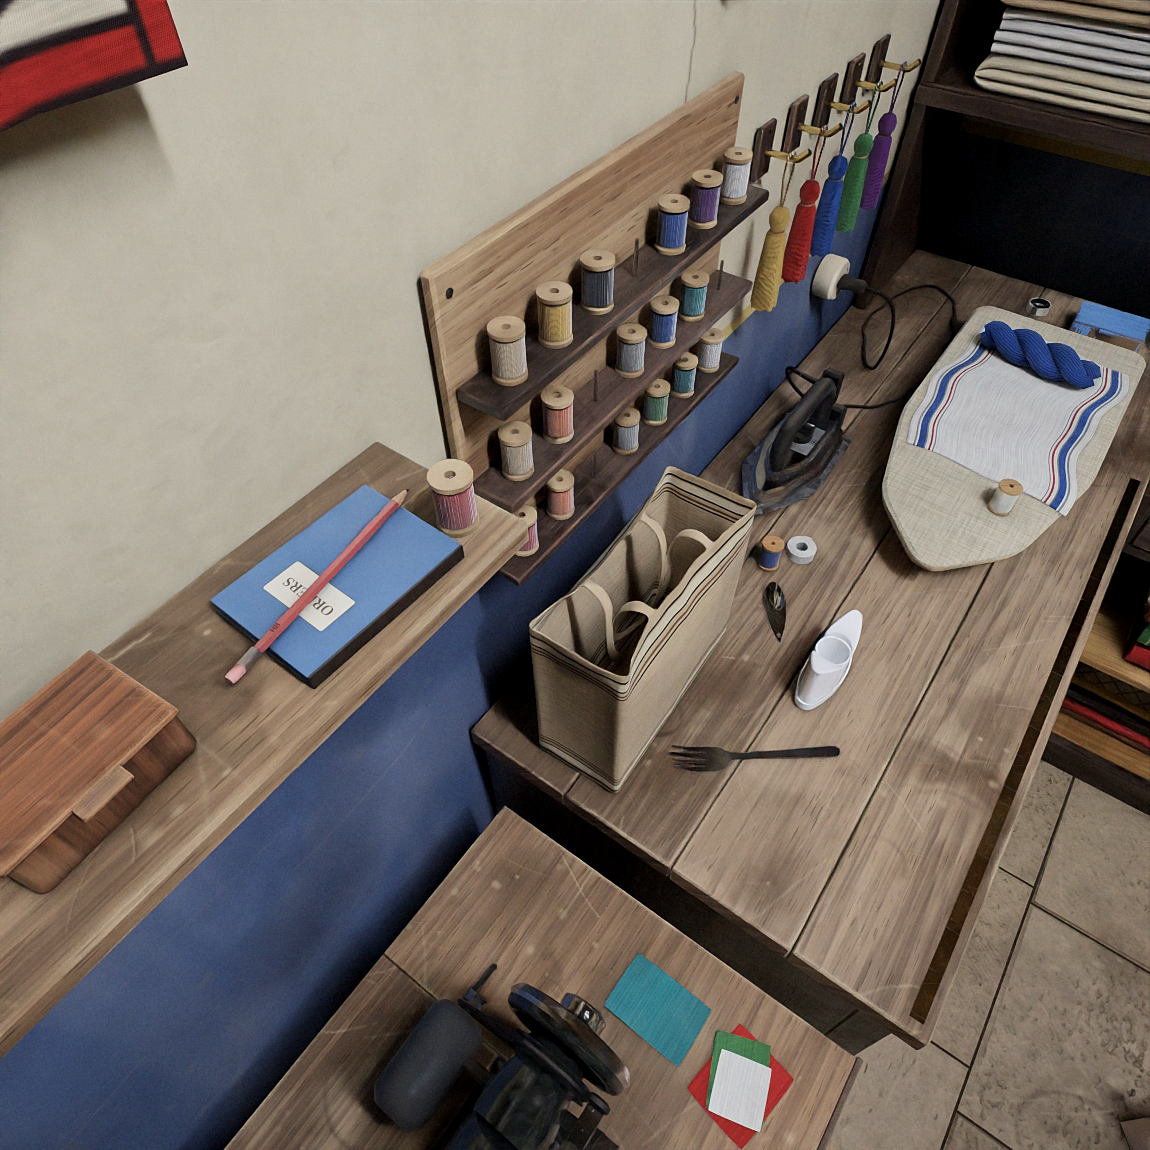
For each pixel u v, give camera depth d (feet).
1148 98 3.769
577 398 2.602
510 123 1.890
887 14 3.502
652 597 3.707
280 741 1.462
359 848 3.007
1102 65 3.794
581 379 2.627
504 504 2.311
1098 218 4.976
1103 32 3.741
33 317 1.230
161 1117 2.710
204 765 1.433
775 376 4.638
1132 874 5.688
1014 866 5.731
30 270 1.197
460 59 1.680
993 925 5.479
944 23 3.996
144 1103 2.577
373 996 2.945
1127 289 5.128
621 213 2.361
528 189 2.054
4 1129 2.062
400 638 1.605
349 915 3.213
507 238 1.983
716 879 2.913
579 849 3.628
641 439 2.990
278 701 1.516
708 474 4.261
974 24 4.300
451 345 1.996
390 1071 2.446
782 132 3.170
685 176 2.573
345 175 1.577
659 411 2.991
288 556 1.692
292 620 1.571
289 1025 3.226
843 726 3.303
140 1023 2.348
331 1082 2.775
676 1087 2.757
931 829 3.024
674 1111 2.713
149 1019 2.377
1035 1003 5.173
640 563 3.361
